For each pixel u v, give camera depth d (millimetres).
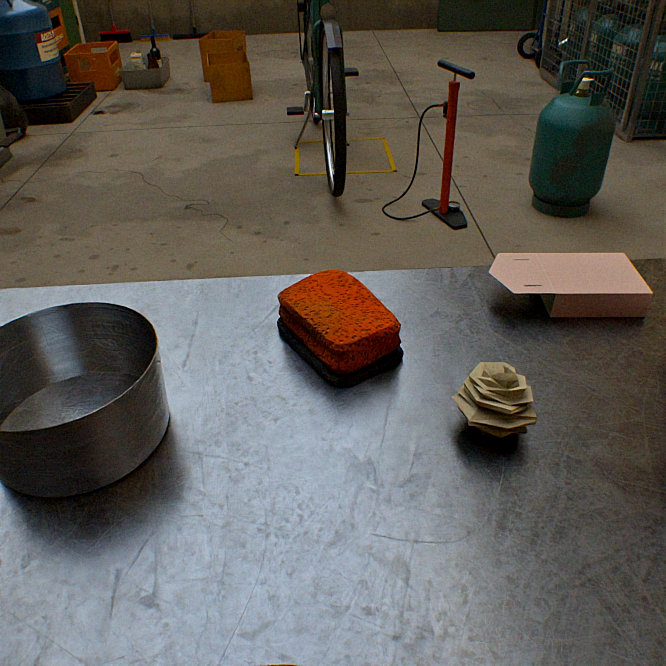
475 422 356
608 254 509
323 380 422
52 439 312
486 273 532
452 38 5564
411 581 298
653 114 3228
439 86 4197
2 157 3165
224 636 277
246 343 459
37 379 412
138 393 338
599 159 2337
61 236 2478
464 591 293
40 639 277
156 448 374
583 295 462
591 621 278
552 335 457
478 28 5803
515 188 2754
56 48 3762
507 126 3468
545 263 499
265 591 295
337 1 5796
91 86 4095
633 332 458
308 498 341
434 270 538
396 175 2905
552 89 4097
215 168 3038
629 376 417
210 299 509
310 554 312
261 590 296
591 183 2389
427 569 303
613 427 379
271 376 427
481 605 287
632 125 3169
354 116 3675
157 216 2604
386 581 298
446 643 272
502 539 316
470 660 266
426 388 413
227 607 289
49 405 403
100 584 300
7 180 3002
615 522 322
